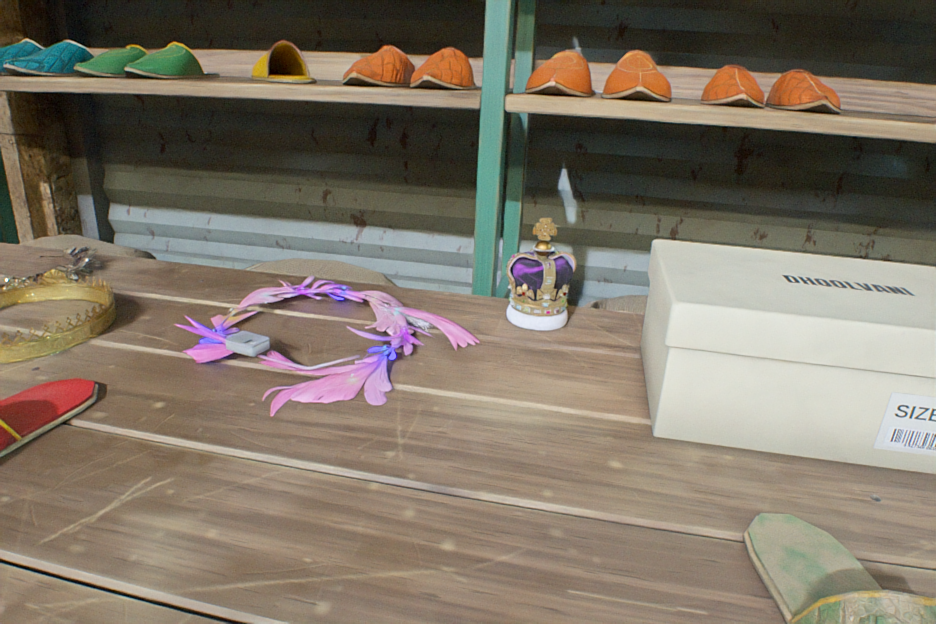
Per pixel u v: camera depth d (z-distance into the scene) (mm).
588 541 389
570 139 1265
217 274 845
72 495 406
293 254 1496
